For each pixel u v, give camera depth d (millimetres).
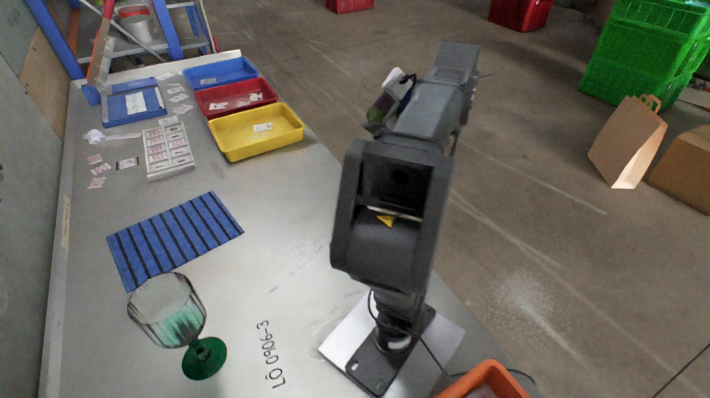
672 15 2397
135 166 1026
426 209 269
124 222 859
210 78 1459
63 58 1373
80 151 1087
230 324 660
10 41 978
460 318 662
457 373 571
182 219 858
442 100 377
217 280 732
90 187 956
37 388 556
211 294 708
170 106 1293
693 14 2305
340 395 567
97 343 636
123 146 1104
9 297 574
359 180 319
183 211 879
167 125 1172
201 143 1110
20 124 845
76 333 651
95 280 736
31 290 638
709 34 2431
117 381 588
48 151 943
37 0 1244
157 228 837
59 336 636
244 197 921
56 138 1034
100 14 1364
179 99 1320
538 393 565
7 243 622
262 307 685
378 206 312
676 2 2348
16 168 750
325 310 678
